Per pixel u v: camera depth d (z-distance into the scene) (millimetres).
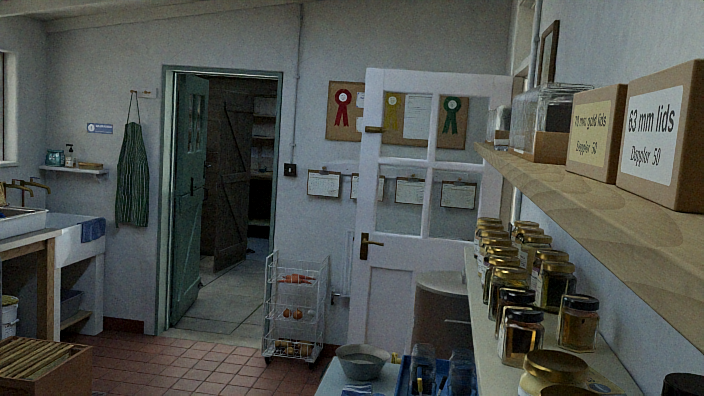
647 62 1025
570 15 1780
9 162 4146
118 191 4397
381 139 3412
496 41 3957
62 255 3963
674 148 336
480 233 1622
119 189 4437
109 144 4440
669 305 197
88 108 4434
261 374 4010
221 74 4375
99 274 4454
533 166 691
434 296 2116
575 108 621
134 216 4410
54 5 3694
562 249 1597
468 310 2075
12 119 4203
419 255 3433
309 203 4267
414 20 4019
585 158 565
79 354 3081
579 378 685
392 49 4061
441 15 3990
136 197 4368
